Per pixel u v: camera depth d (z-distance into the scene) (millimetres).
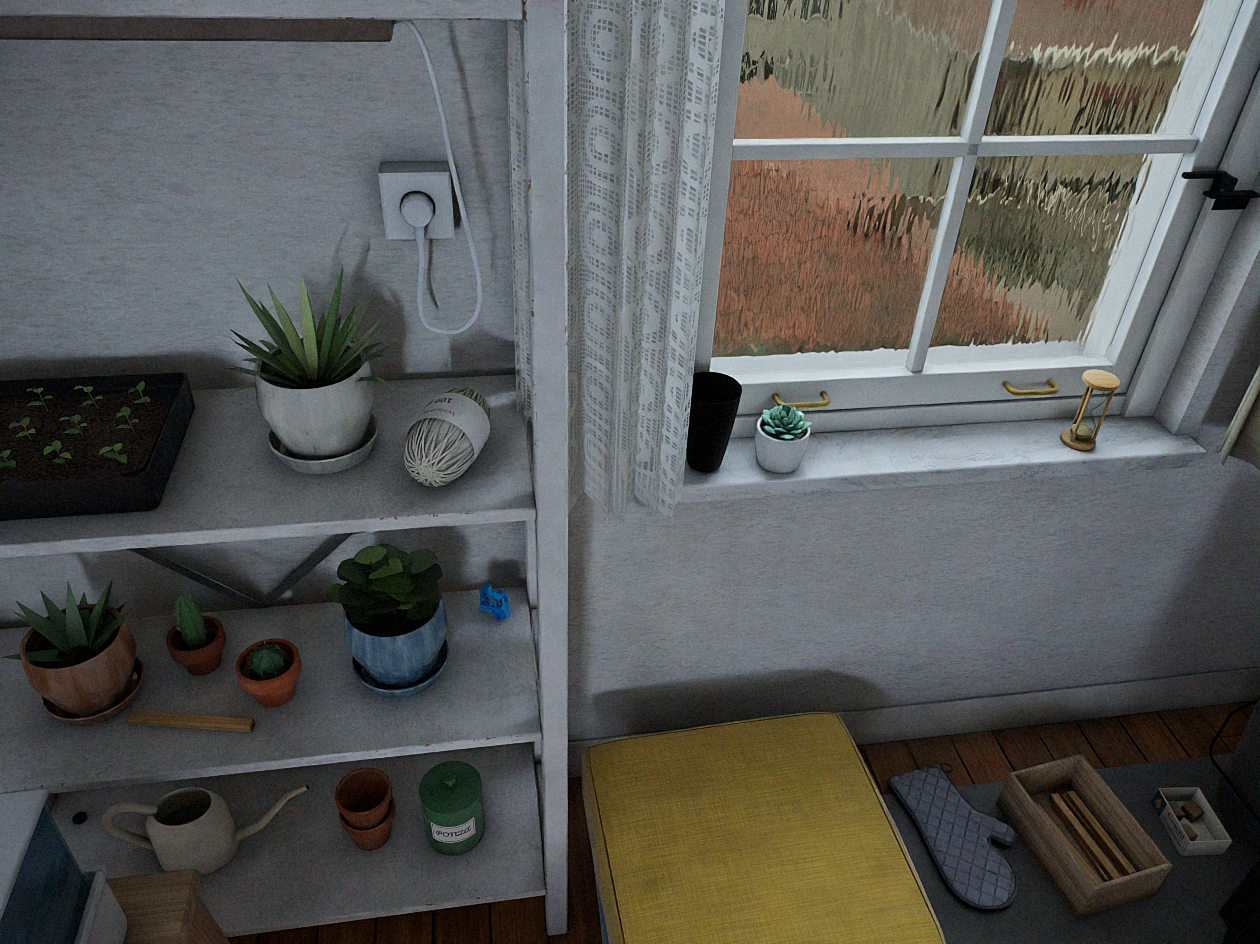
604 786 1579
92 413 1147
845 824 1533
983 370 1586
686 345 1206
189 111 1079
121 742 1289
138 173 1109
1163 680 2048
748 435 1574
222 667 1400
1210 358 1540
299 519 1058
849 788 1589
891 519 1639
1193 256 1490
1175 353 1600
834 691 1896
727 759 1625
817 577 1695
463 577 1560
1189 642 1991
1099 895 1677
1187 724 2090
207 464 1131
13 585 1425
